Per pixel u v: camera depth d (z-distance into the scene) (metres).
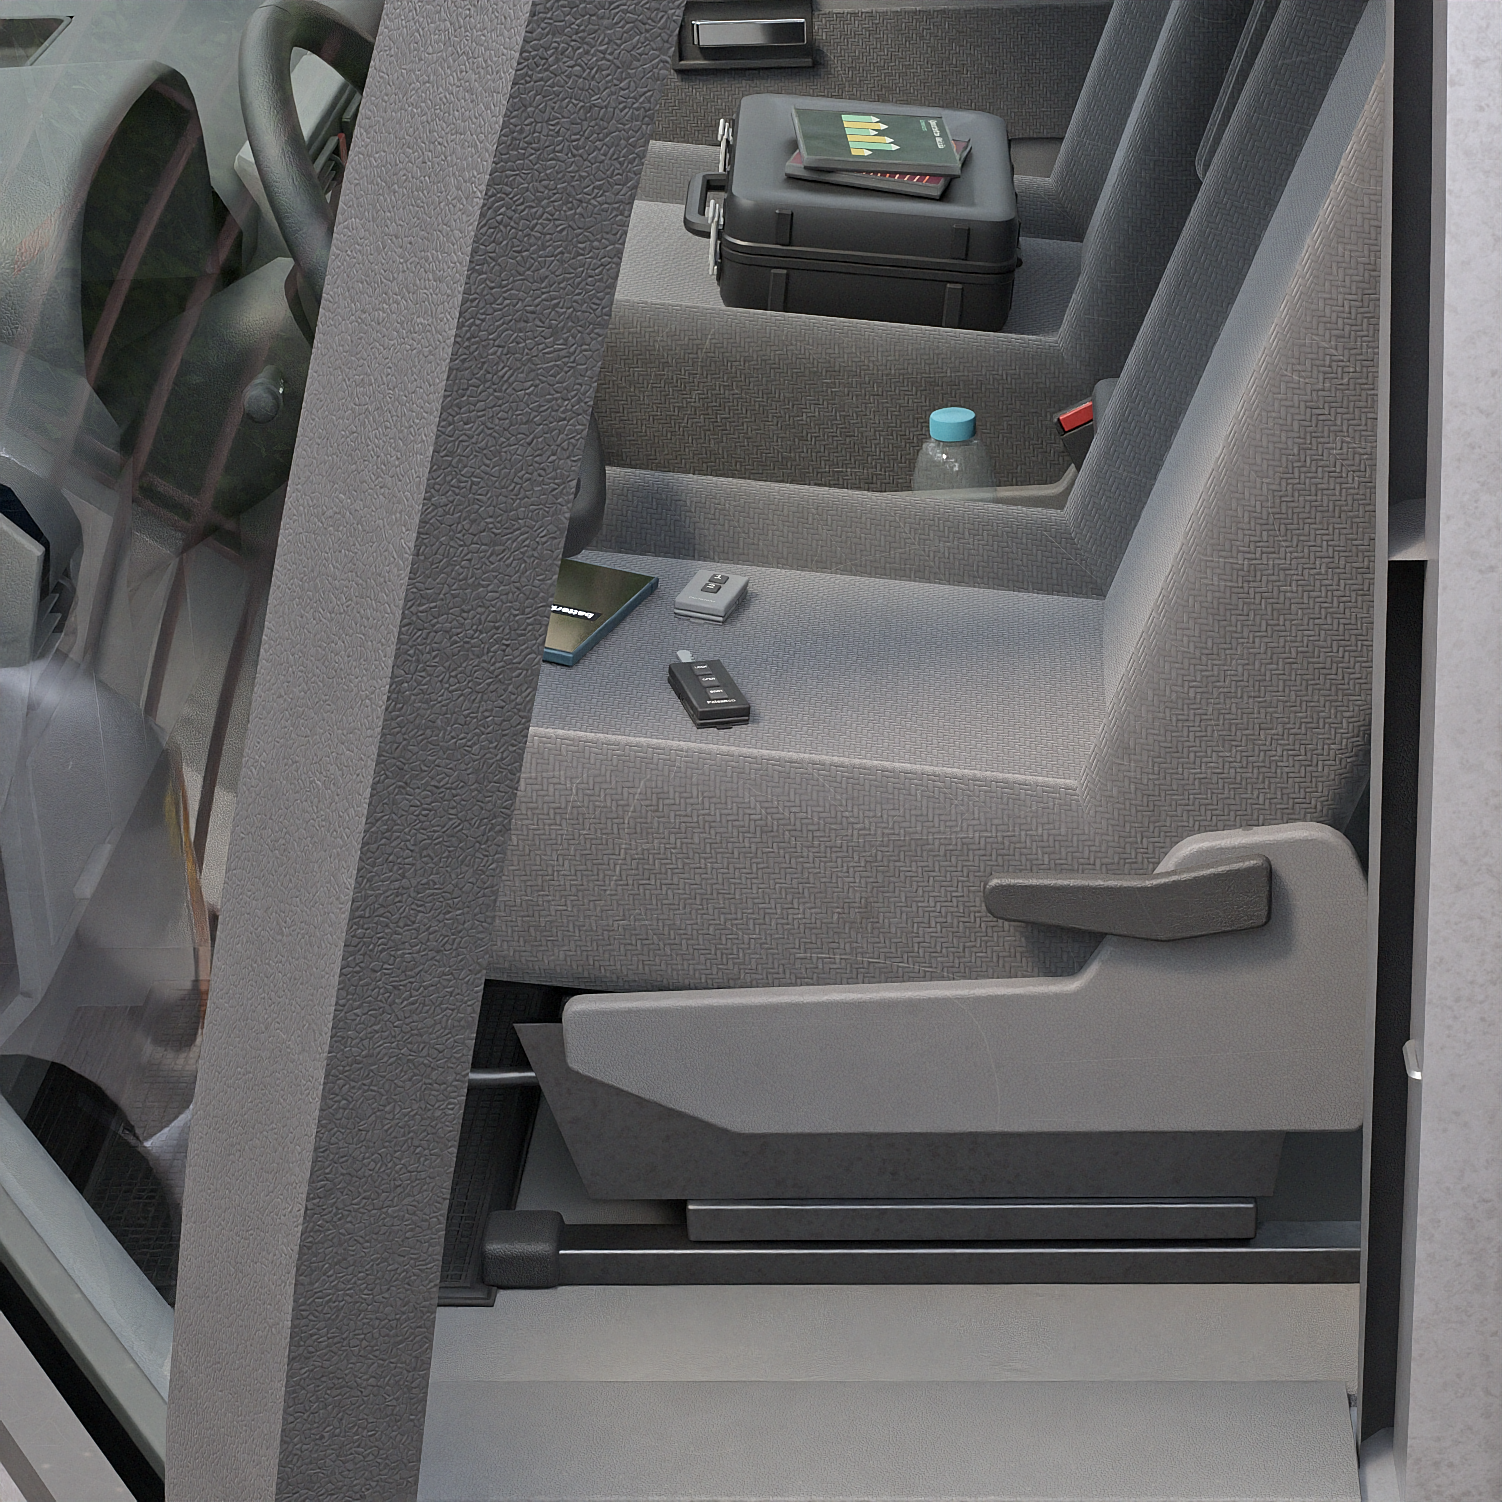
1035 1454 2.123
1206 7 2.752
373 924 0.946
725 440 2.900
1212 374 2.375
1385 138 1.868
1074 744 2.283
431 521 0.914
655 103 0.904
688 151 3.276
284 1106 0.976
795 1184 2.311
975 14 3.406
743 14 3.418
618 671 2.323
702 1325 2.292
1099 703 2.336
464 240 0.896
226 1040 1.008
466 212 0.896
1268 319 2.240
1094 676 2.372
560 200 0.900
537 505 0.927
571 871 2.166
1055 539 2.533
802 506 2.541
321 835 0.956
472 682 0.936
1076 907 2.122
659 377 2.881
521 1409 2.185
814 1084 2.200
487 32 0.895
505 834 0.957
